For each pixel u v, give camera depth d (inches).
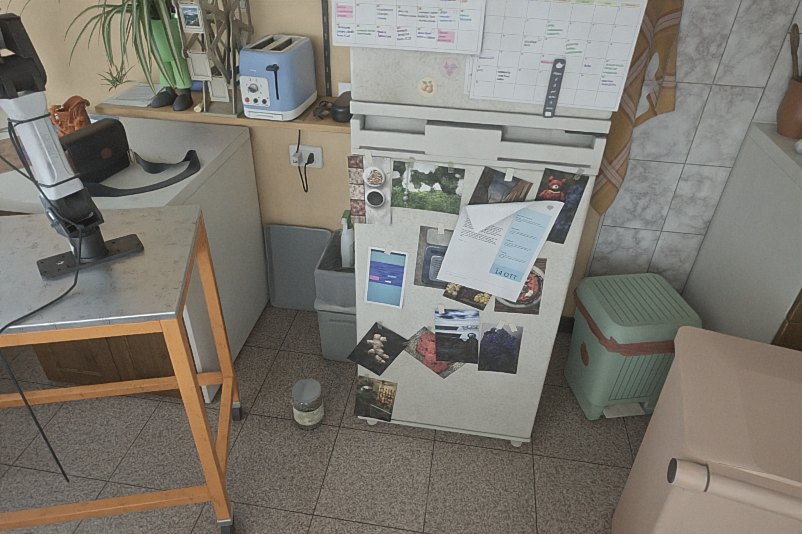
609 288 68.41
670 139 67.68
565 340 85.41
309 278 87.96
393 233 53.36
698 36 60.92
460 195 49.90
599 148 45.55
